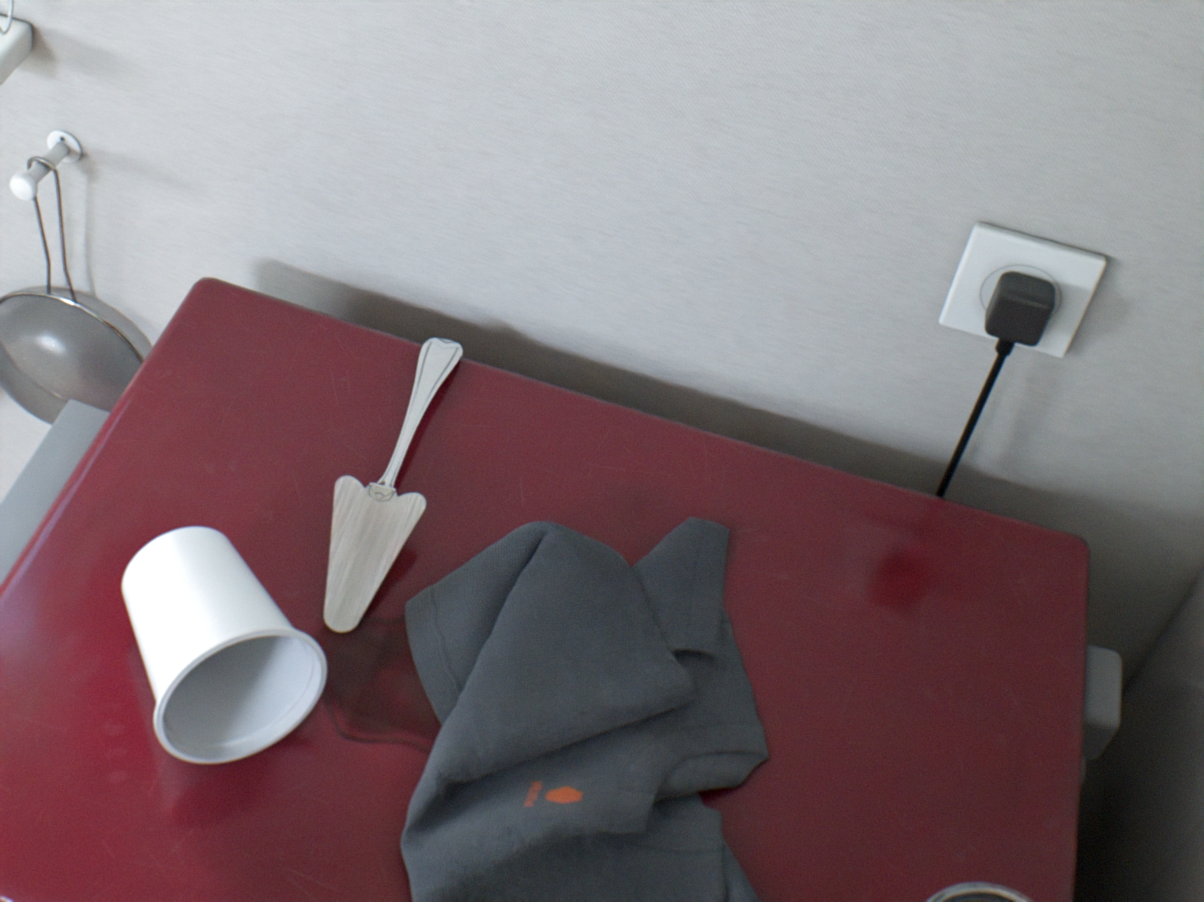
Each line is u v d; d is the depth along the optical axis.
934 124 0.978
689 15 0.986
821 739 0.899
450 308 1.168
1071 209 0.983
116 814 0.807
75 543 0.941
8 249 1.270
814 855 0.839
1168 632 1.138
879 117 0.986
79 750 0.834
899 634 0.964
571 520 1.006
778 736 0.898
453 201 1.114
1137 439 1.062
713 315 1.104
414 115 1.084
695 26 0.988
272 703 0.863
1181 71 0.915
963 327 1.040
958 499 1.133
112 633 0.895
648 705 0.885
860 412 1.114
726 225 1.061
